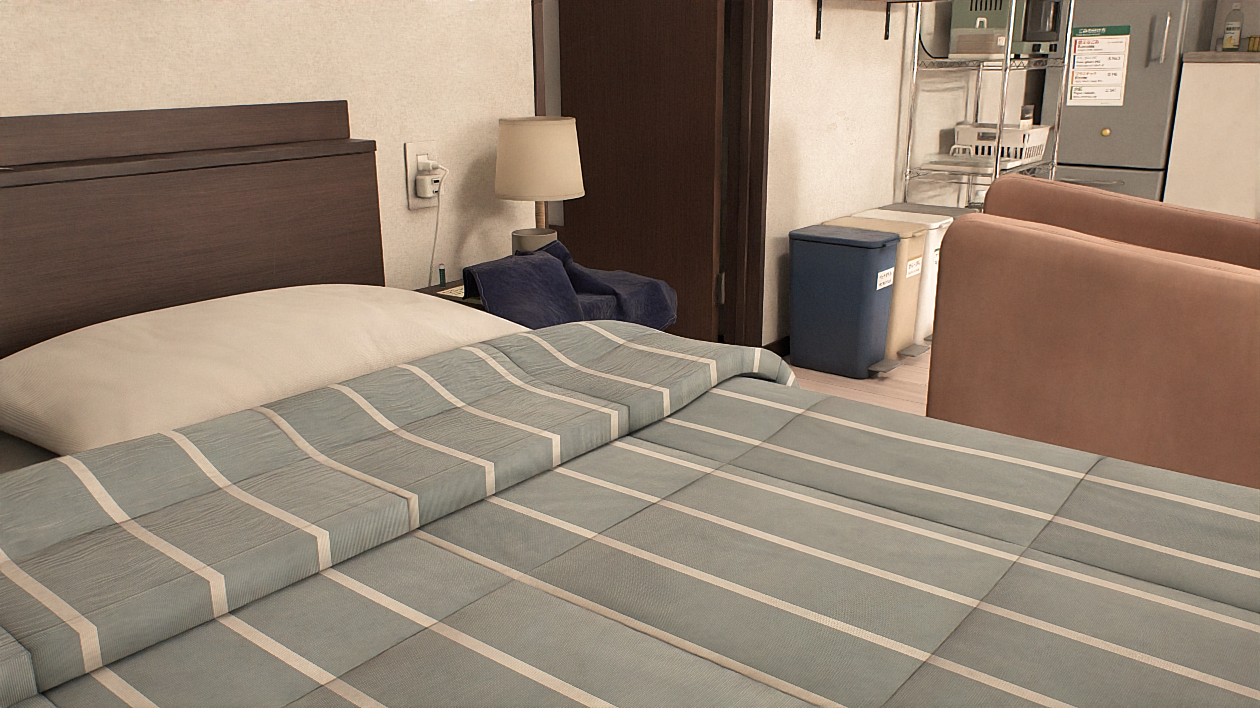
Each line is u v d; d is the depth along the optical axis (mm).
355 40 1732
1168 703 655
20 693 653
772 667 696
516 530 896
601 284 1810
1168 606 766
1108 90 4048
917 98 3501
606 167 3052
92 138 1406
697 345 1269
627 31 2896
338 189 1655
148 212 1421
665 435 1112
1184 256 1487
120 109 1452
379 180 1821
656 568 828
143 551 784
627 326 1344
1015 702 657
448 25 1880
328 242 1658
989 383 1603
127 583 737
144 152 1465
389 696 667
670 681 681
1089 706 653
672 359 1227
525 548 863
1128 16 3947
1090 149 4139
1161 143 3976
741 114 2786
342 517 841
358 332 1247
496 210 2056
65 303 1356
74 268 1357
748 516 919
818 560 840
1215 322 1447
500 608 771
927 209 3254
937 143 3700
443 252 1966
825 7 2918
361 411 1041
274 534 812
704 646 721
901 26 3312
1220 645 717
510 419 1060
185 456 914
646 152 2954
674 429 1128
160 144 1481
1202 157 3918
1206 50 4248
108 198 1375
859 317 2799
